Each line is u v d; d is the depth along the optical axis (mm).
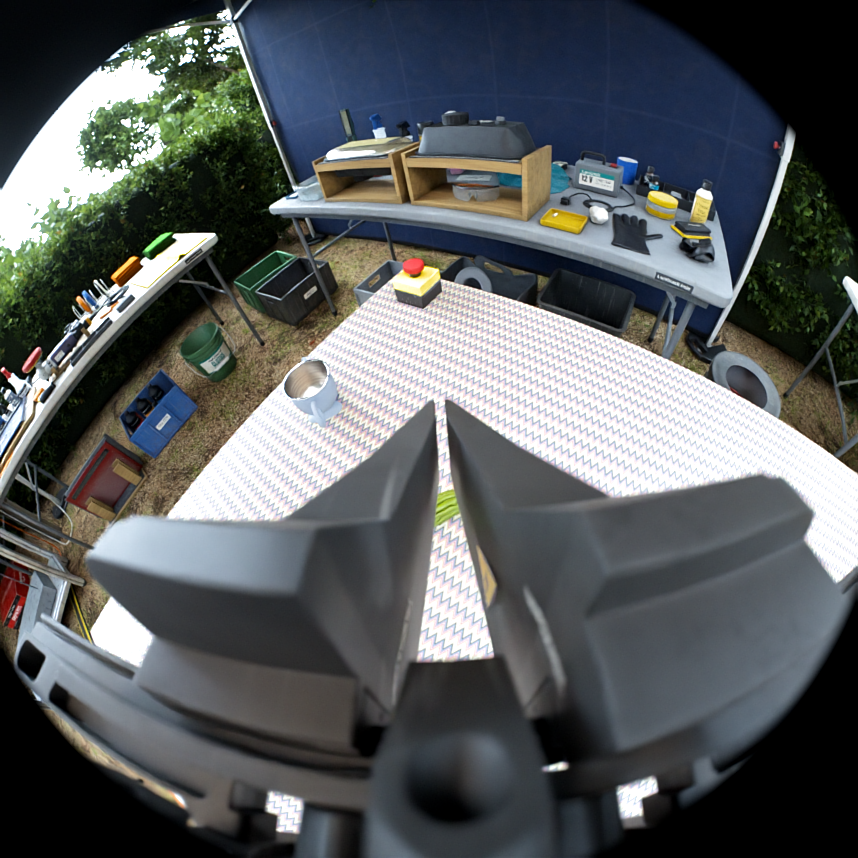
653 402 441
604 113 853
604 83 743
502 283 1438
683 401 431
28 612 825
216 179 1941
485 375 521
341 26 938
